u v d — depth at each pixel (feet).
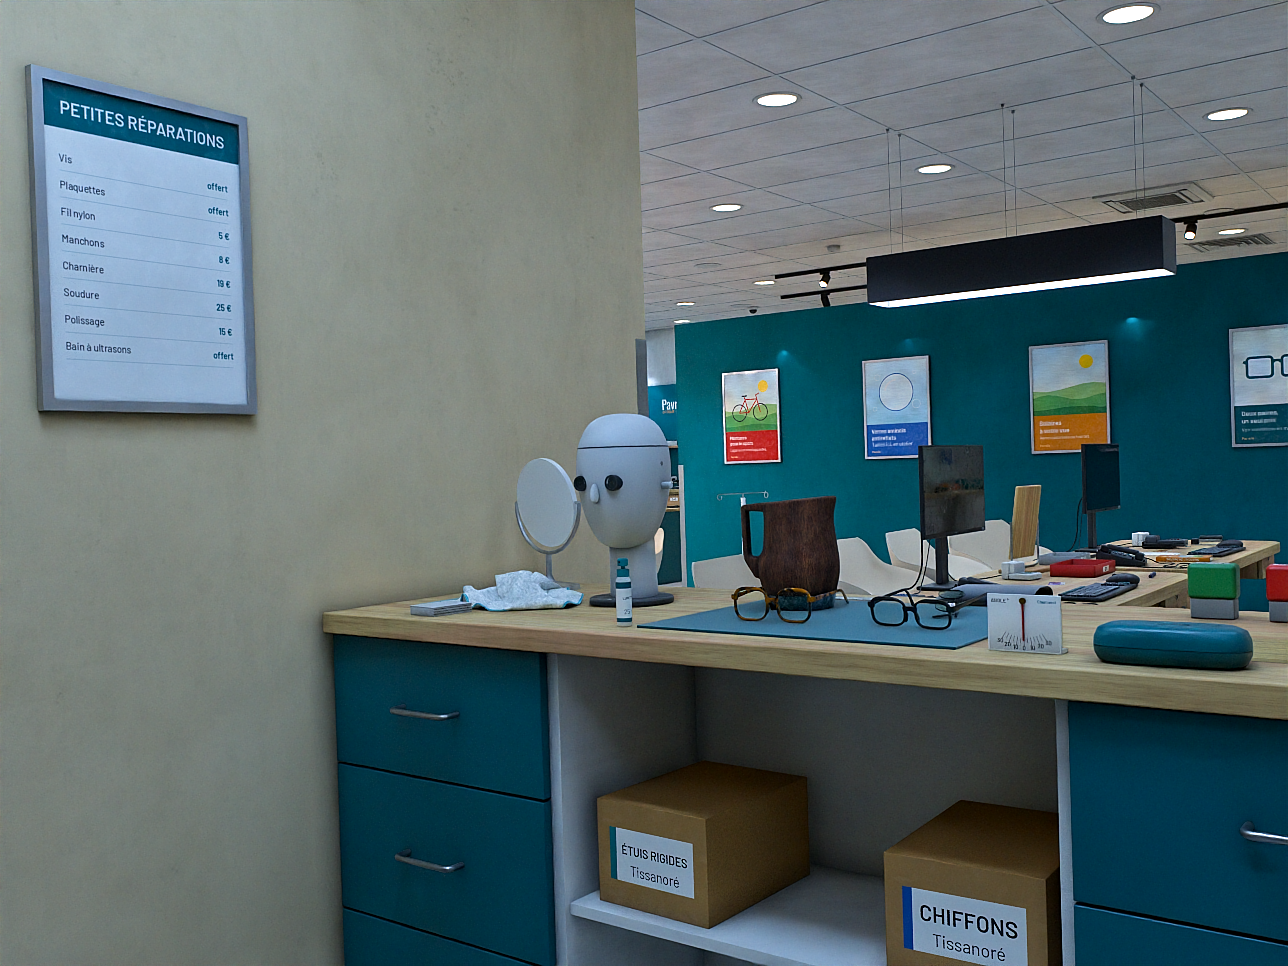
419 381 7.664
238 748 6.562
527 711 6.094
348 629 6.826
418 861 6.451
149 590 6.163
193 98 6.417
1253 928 4.085
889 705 6.271
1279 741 4.021
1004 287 18.904
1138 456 24.435
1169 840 4.241
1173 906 4.240
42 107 5.716
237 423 6.595
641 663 6.603
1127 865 4.331
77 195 5.863
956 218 27.950
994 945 4.850
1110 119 20.085
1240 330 23.180
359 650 6.874
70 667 5.828
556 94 8.781
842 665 4.931
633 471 6.648
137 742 6.096
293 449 6.886
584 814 6.193
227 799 6.502
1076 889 4.444
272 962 6.709
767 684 6.719
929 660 4.700
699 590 7.530
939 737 6.108
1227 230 30.479
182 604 6.310
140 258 6.120
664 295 39.016
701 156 21.642
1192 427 23.801
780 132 20.237
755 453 29.909
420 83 7.718
